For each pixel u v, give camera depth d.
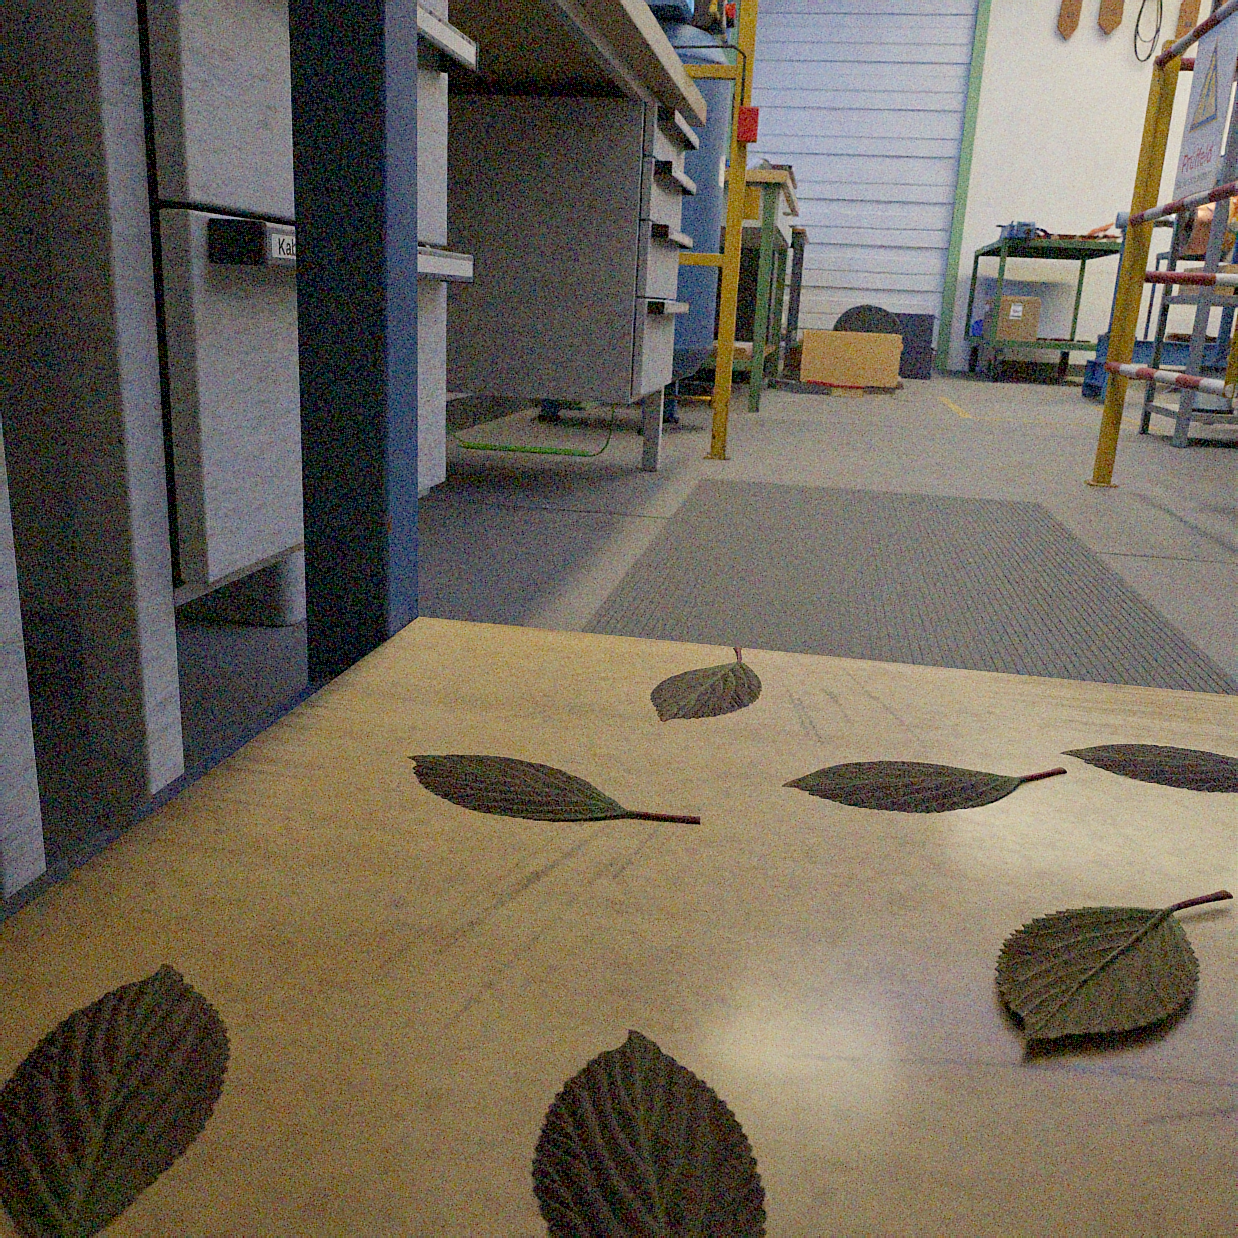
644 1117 0.210
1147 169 2.712
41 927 0.265
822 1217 0.192
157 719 0.701
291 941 0.265
